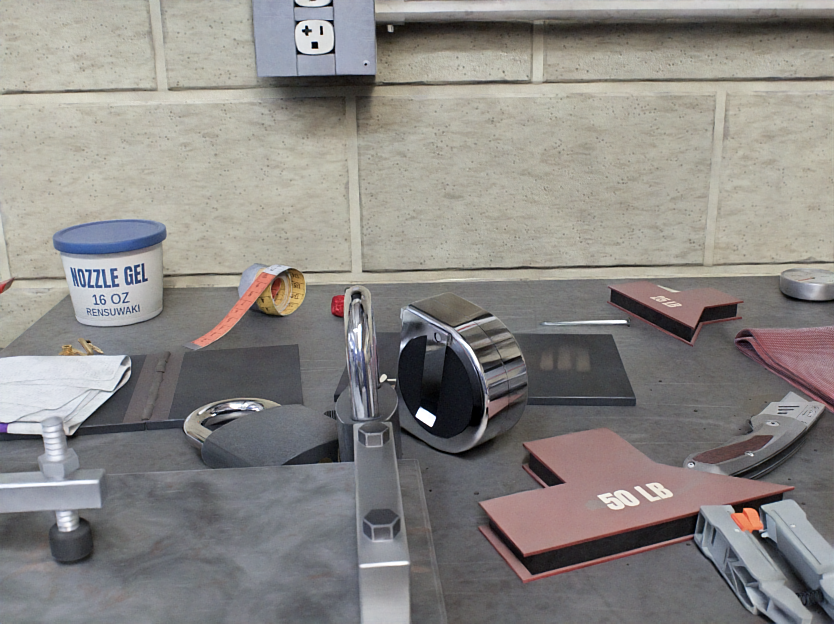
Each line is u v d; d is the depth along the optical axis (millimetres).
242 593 308
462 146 863
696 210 886
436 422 535
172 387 624
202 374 646
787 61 843
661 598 401
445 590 410
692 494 456
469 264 899
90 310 763
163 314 799
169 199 873
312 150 861
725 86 853
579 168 871
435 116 853
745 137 865
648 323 753
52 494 316
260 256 893
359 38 778
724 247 899
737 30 834
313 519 353
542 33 836
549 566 419
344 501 366
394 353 681
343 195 876
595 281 875
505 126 857
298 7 770
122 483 382
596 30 833
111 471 523
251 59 835
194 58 834
